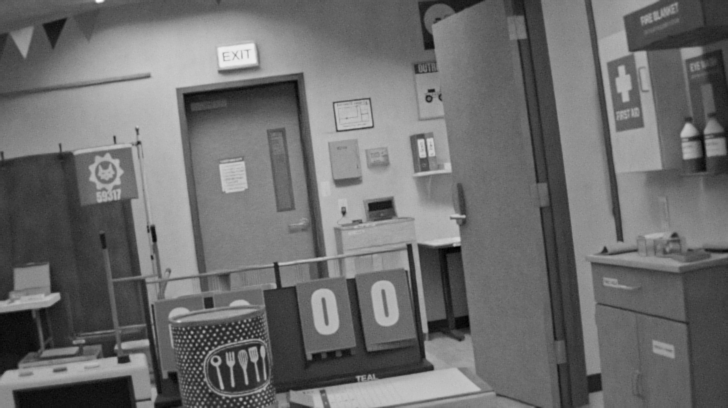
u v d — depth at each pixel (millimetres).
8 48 7823
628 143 3626
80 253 7674
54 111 7881
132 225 7726
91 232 7663
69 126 7899
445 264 7946
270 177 8349
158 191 8006
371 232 7859
